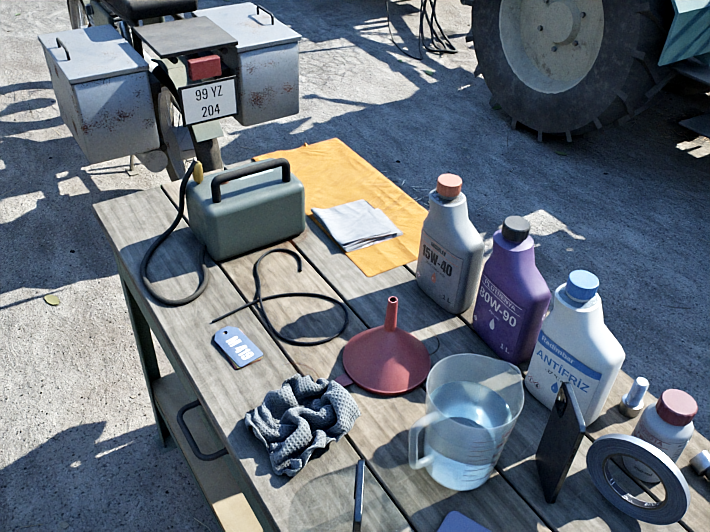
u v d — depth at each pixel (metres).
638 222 2.764
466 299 1.103
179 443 1.554
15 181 2.840
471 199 2.860
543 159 3.156
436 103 3.593
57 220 2.632
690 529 0.832
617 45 2.694
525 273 0.960
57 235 2.556
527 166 3.099
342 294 1.154
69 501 1.688
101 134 2.097
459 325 1.104
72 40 2.175
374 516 0.829
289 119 3.387
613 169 3.102
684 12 2.438
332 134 3.277
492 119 3.465
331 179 1.448
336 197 1.393
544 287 0.956
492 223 2.722
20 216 2.643
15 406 1.917
